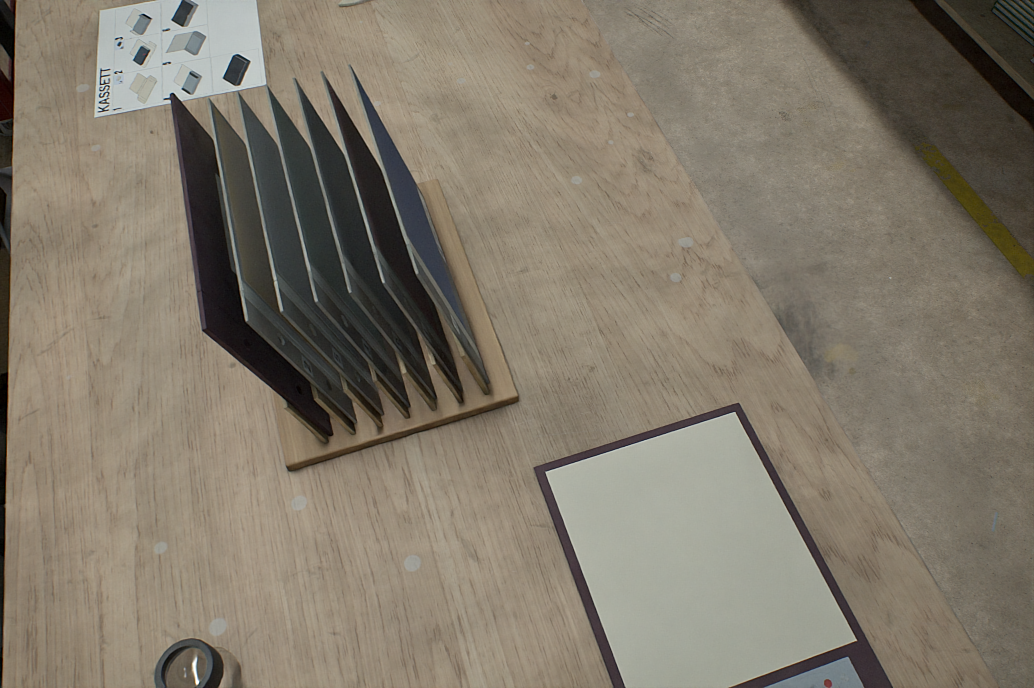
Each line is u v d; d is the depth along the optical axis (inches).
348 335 24.22
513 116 36.97
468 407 28.48
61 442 28.88
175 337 31.12
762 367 29.45
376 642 24.79
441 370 26.61
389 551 26.30
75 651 24.98
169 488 27.77
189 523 27.07
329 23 41.11
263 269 25.30
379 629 24.99
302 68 39.32
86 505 27.55
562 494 26.95
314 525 26.87
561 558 25.97
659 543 25.94
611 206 33.85
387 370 27.35
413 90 38.17
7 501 27.76
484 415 28.82
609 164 35.14
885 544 25.82
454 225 33.00
